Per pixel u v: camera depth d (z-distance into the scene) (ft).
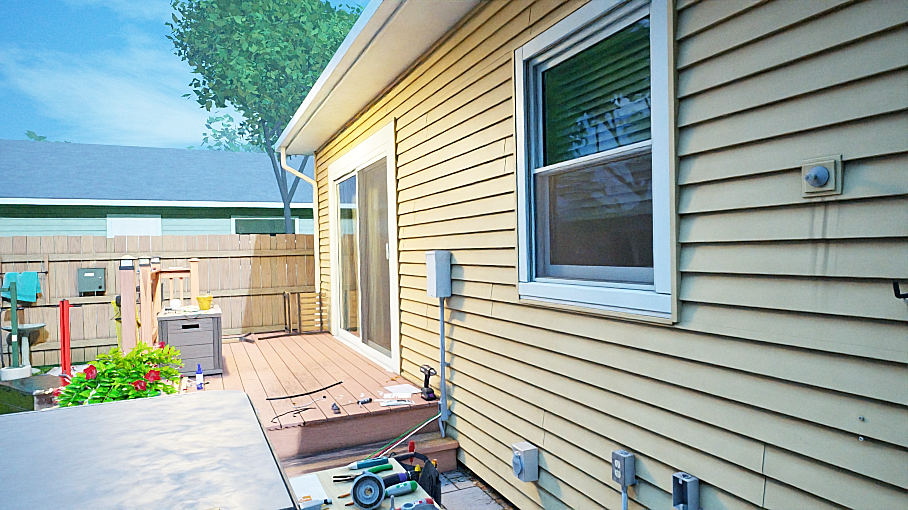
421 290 14.169
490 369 10.857
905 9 4.372
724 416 5.964
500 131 10.204
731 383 5.881
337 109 18.661
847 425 4.824
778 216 5.369
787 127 5.237
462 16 11.451
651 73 6.999
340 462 11.152
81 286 24.998
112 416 4.643
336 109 18.658
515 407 9.960
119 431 4.132
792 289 5.260
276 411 12.396
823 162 4.904
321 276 25.903
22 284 24.025
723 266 5.916
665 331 6.720
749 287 5.667
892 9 4.457
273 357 18.850
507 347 10.185
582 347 8.167
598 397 7.866
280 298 29.011
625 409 7.361
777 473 5.430
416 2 10.763
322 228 25.290
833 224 4.892
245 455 3.395
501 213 10.308
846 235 4.781
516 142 9.615
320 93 16.979
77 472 3.233
